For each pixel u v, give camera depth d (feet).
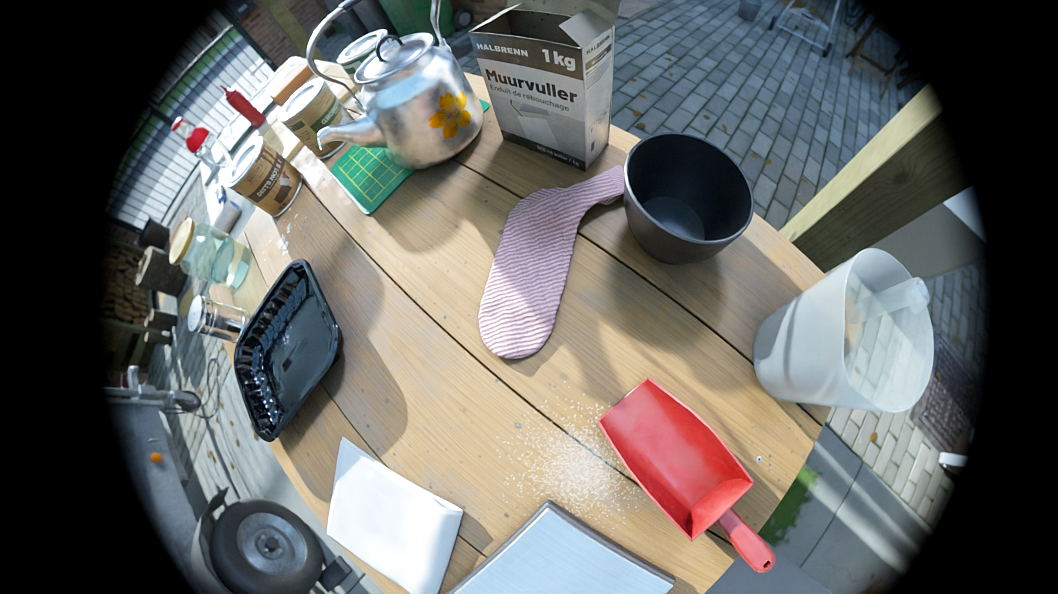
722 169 0.827
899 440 2.640
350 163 1.330
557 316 1.018
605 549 0.752
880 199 0.796
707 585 0.714
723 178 0.847
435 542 0.821
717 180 0.878
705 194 0.958
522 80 0.820
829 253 1.282
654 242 0.834
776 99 4.439
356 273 1.157
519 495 0.891
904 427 2.668
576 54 0.627
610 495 0.860
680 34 5.198
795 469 0.778
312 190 1.346
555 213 1.030
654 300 0.994
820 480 2.813
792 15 5.495
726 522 0.678
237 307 1.246
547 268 1.043
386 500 0.906
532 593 0.730
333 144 1.340
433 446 0.958
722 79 4.663
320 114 1.140
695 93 4.586
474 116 1.107
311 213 1.298
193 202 6.598
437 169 1.232
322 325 1.122
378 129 0.944
